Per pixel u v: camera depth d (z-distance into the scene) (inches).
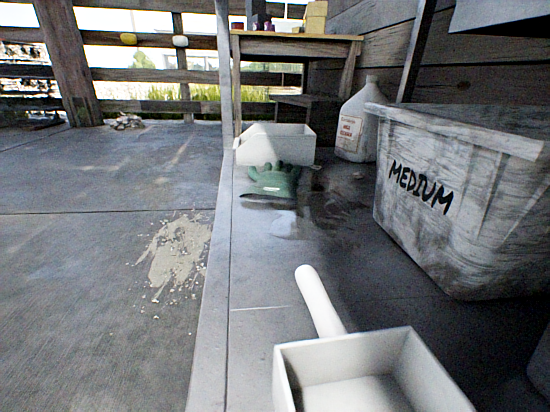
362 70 62.57
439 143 14.03
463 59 34.73
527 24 18.66
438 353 11.74
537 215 11.32
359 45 57.95
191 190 52.58
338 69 77.50
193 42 105.40
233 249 18.19
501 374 10.98
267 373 10.74
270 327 12.69
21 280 29.21
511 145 9.50
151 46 104.50
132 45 103.66
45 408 18.34
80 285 28.79
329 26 83.47
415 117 14.48
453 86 36.47
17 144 79.48
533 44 26.53
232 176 31.02
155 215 43.13
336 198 26.26
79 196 48.66
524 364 11.40
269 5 102.43
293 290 14.90
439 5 38.51
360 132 35.02
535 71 26.42
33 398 18.87
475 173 12.06
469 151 11.83
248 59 95.18
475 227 12.39
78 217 41.84
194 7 100.18
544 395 10.06
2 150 73.44
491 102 31.09
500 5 14.83
